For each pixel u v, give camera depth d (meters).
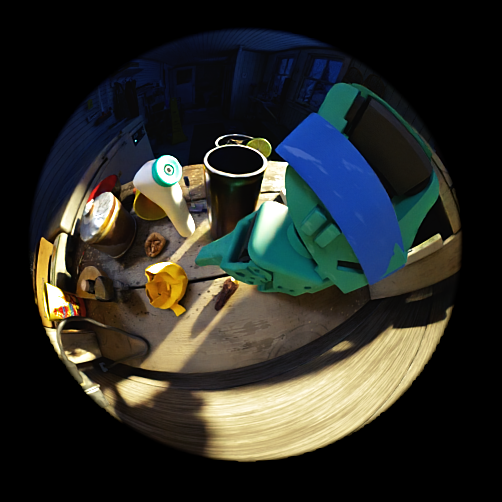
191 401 0.082
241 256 0.074
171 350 0.148
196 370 0.140
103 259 0.176
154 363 0.129
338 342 0.173
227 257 0.081
